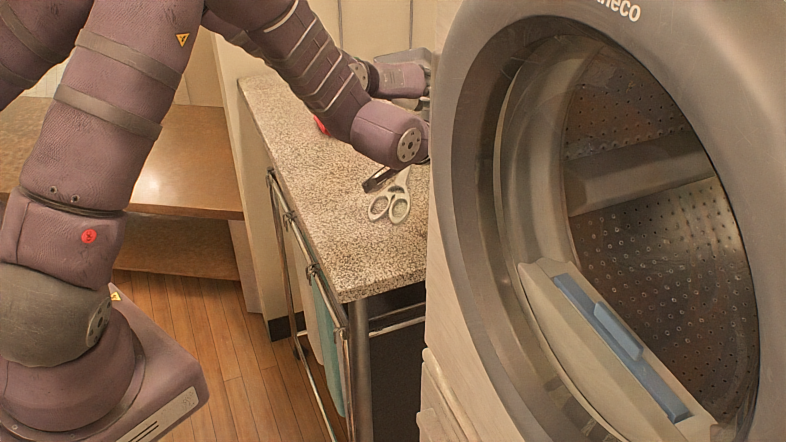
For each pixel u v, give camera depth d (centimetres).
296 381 196.6
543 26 42.5
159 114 58.2
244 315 218.1
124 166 56.8
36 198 55.0
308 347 206.9
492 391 74.9
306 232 109.8
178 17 56.0
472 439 85.3
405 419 144.4
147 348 78.3
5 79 75.5
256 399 191.7
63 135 54.4
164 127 228.5
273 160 126.1
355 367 112.2
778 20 27.7
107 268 59.2
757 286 29.6
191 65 263.9
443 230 64.1
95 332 60.4
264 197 174.8
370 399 118.9
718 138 29.0
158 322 216.1
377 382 131.7
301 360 188.7
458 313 79.3
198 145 218.8
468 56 51.1
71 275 56.1
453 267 64.2
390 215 109.3
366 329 106.5
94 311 58.6
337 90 81.0
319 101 79.5
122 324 68.6
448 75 54.5
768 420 30.3
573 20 38.0
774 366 29.2
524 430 57.2
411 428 147.8
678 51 30.0
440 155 60.6
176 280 231.7
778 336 28.4
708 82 28.9
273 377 197.9
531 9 41.4
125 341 67.8
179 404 76.2
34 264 55.3
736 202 29.4
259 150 165.6
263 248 185.0
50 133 54.8
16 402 61.9
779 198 26.9
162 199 195.3
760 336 30.3
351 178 119.3
